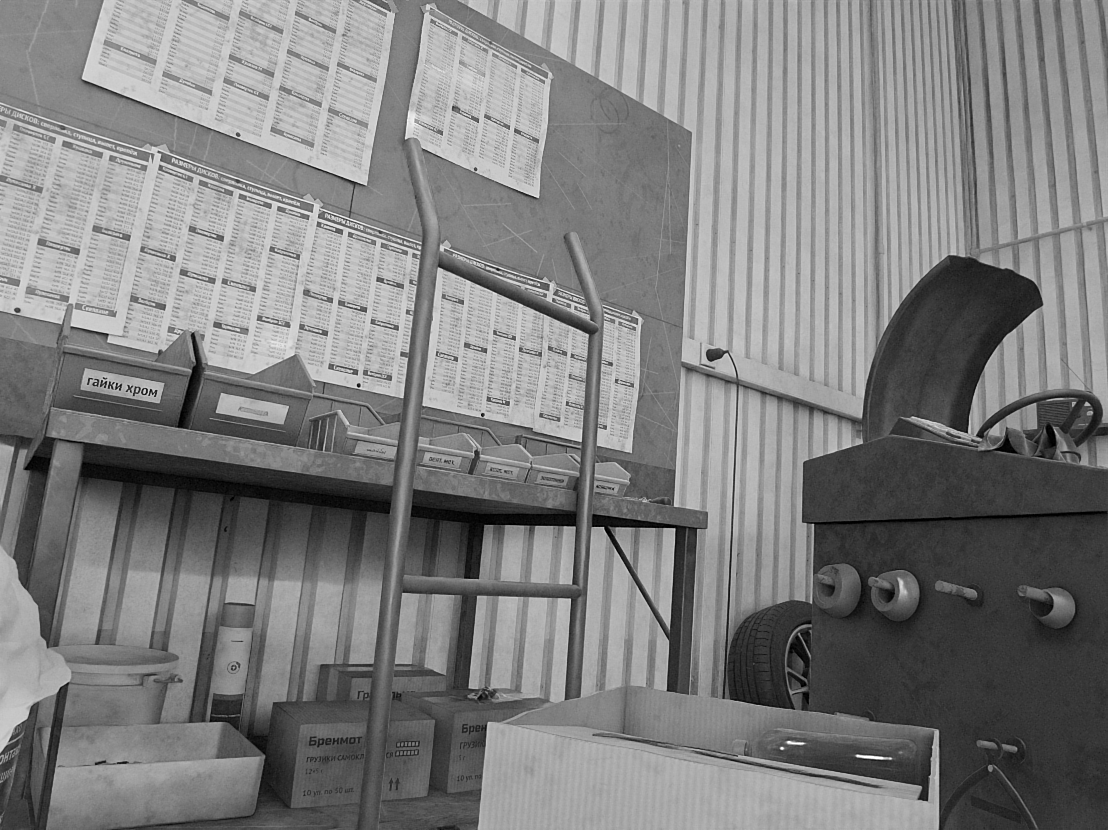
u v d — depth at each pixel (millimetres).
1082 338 3558
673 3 2747
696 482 2535
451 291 1944
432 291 972
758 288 2857
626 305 2320
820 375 3042
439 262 992
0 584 477
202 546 1597
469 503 1640
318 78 1780
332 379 1729
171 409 911
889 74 3714
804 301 3032
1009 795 1116
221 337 1591
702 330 2637
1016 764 1174
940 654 1347
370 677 1534
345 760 1237
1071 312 3611
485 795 692
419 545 1903
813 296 3087
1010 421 3754
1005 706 1210
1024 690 1183
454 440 1218
